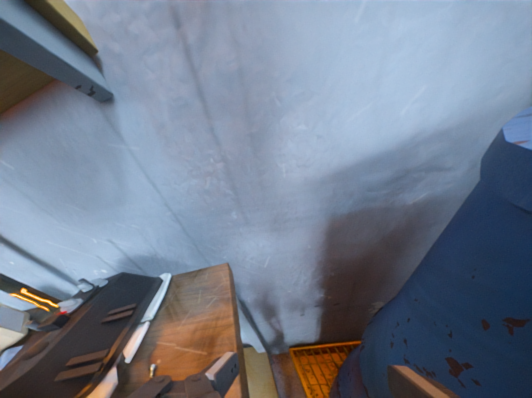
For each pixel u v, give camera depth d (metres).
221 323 0.248
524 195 0.065
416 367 0.135
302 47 0.170
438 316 0.114
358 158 0.243
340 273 0.437
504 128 0.095
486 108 0.206
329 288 0.486
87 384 0.178
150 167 0.248
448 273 0.110
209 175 0.257
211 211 0.301
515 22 0.161
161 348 0.244
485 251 0.085
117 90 0.190
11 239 0.340
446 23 0.161
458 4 0.153
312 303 0.548
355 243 0.362
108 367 0.198
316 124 0.214
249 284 0.466
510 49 0.173
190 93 0.192
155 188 0.270
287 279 0.452
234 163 0.246
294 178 0.262
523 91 0.195
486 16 0.158
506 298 0.074
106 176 0.256
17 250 0.362
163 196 0.280
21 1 0.108
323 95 0.195
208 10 0.154
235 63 0.177
